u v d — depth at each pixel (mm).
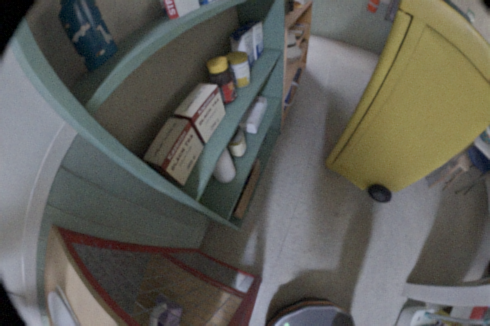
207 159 494
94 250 319
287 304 893
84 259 276
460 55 177
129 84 334
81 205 279
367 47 2211
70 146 226
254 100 1040
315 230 1102
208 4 262
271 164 1342
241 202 970
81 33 102
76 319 89
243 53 534
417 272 824
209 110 474
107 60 181
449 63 239
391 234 1013
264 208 1198
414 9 199
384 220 1069
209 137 527
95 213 328
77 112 104
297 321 651
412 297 642
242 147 836
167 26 200
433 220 983
